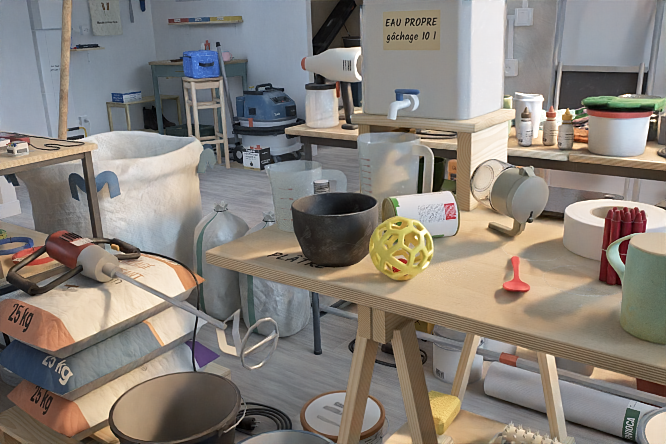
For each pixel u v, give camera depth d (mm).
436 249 1044
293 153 5479
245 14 5660
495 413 1943
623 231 860
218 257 1060
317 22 6380
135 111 6382
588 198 1224
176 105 6489
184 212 2715
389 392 2073
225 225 2518
